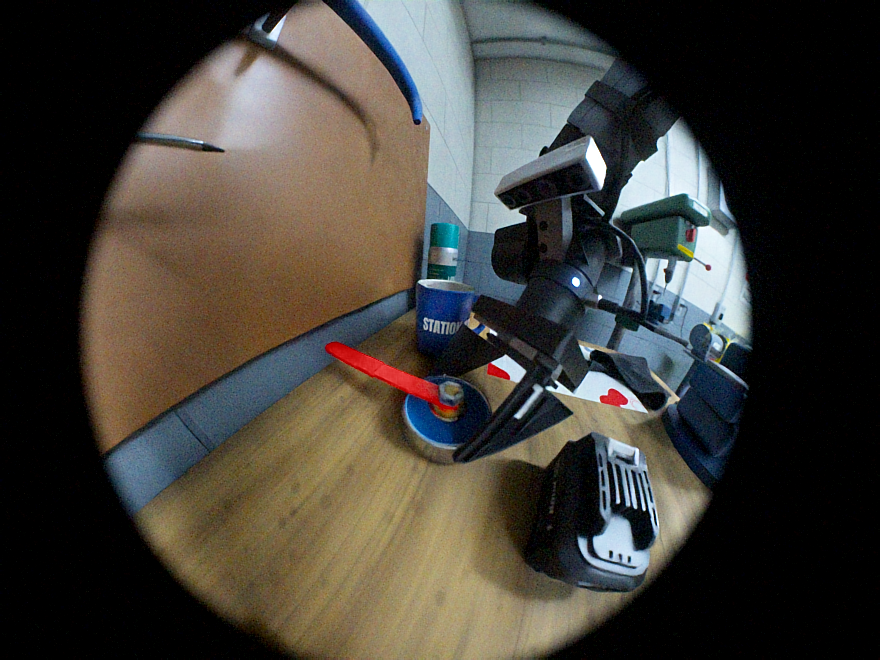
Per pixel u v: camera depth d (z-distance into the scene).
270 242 0.101
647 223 0.321
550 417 0.100
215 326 0.075
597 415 0.131
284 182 0.091
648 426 0.091
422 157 0.266
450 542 0.061
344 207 0.158
